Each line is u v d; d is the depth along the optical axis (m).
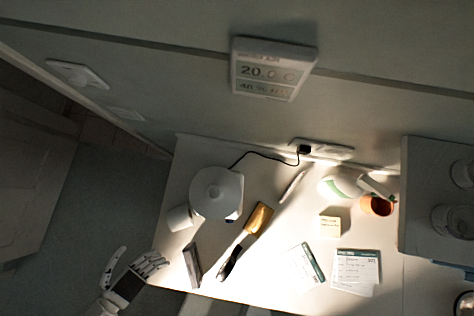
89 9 0.259
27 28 0.320
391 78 0.284
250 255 0.744
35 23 0.304
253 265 0.738
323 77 0.307
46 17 0.288
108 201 1.660
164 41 0.293
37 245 1.561
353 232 0.758
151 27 0.271
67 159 1.664
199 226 0.763
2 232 1.310
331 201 0.779
